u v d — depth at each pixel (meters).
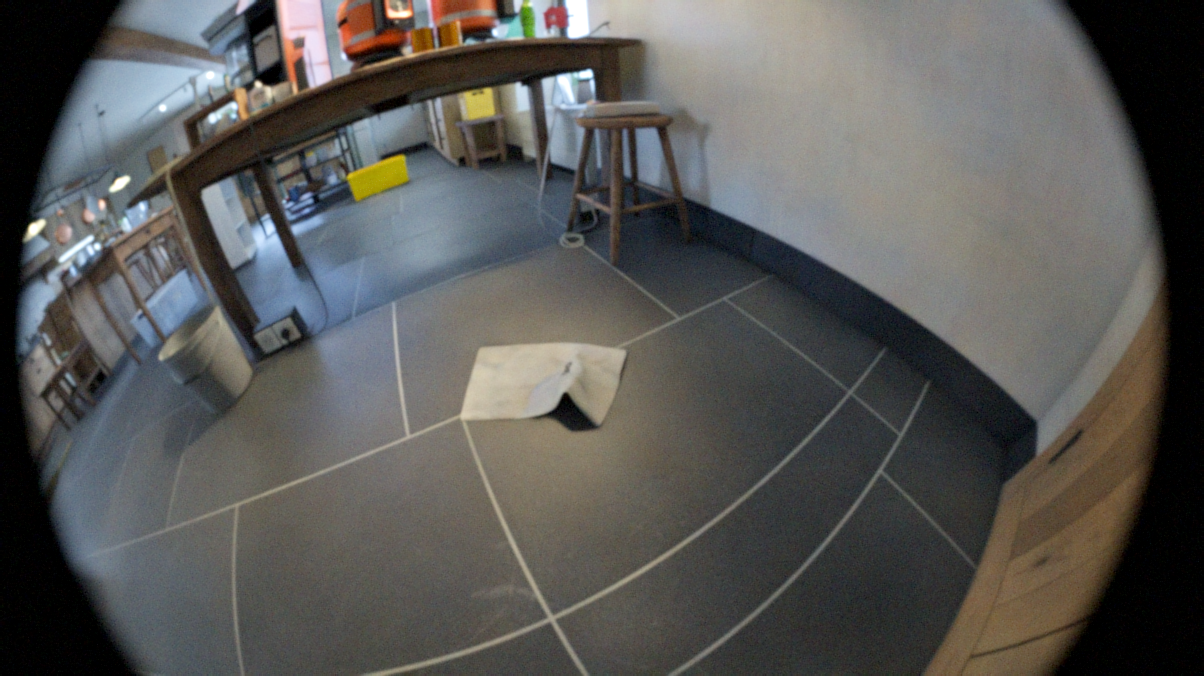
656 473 0.543
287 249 1.371
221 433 0.579
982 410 0.452
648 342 0.800
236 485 0.467
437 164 3.197
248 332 0.848
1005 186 0.294
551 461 0.575
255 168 1.036
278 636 0.247
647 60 1.061
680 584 0.392
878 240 0.649
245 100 0.509
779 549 0.407
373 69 0.667
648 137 1.284
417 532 0.462
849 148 0.616
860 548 0.369
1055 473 0.165
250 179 2.208
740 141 0.913
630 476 0.543
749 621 0.329
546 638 0.339
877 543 0.365
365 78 0.691
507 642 0.332
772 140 0.811
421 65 0.760
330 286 1.188
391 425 0.640
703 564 0.412
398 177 2.585
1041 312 0.280
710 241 1.203
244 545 0.362
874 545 0.364
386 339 0.874
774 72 0.683
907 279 0.607
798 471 0.506
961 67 0.259
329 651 0.263
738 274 1.015
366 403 0.689
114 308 0.942
